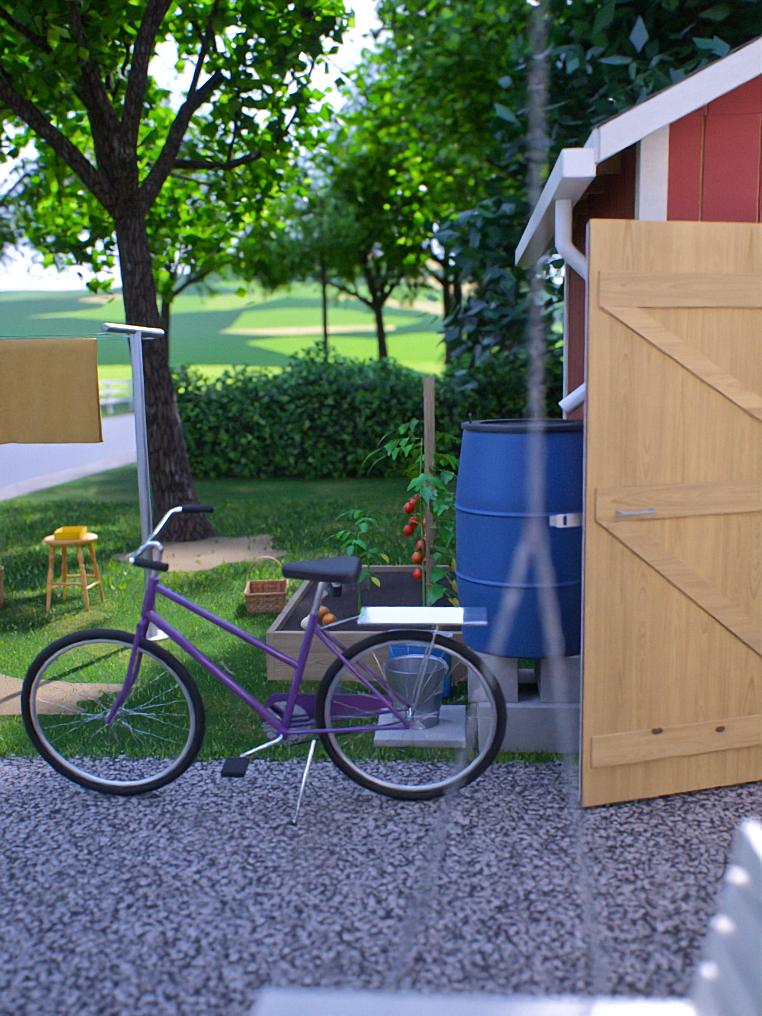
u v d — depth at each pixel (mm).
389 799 3377
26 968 2455
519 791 3421
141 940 2566
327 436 13241
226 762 3247
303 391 13289
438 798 3377
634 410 3078
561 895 2746
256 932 2592
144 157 9932
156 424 8462
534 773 3569
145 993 2347
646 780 3298
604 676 3193
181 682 3271
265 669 4867
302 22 9029
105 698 4478
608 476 3088
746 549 3271
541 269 1148
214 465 13549
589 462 3062
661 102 3104
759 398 3186
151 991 2354
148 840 3113
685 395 3121
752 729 3374
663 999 2290
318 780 3543
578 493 3606
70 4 7335
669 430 3123
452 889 2788
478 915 2653
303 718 3340
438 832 1275
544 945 2511
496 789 3441
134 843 3095
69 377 5663
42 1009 2295
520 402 12905
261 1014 1242
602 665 3184
